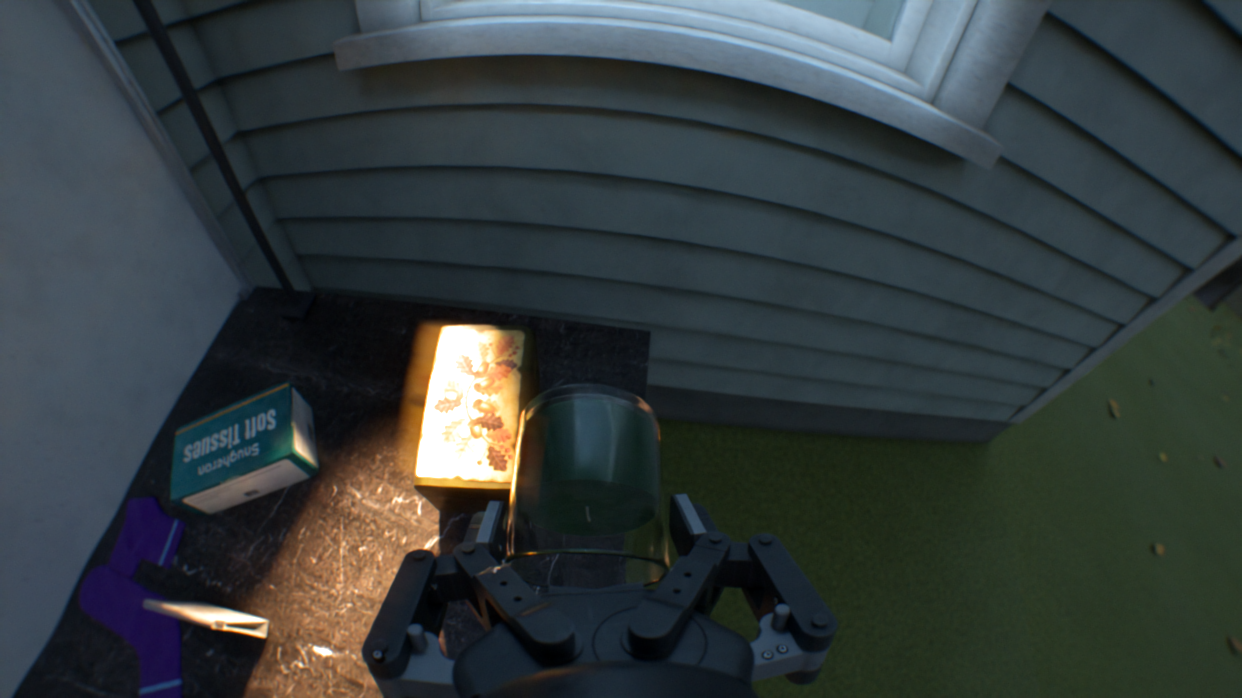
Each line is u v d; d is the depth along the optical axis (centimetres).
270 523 40.1
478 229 82.2
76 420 29.1
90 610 25.6
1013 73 39.3
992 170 54.4
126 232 34.0
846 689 85.6
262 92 52.3
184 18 36.7
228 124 54.5
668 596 11.2
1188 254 50.7
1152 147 38.4
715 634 10.1
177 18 35.6
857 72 49.2
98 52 23.1
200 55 42.6
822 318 93.6
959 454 135.6
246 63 46.4
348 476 46.4
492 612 11.9
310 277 95.0
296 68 50.1
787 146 61.9
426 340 60.3
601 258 85.8
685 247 82.3
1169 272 56.7
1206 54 25.5
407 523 44.3
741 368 110.2
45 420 25.1
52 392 26.0
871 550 112.6
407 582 11.6
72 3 18.5
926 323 88.7
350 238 84.1
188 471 35.0
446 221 80.9
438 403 43.1
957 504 122.4
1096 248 58.5
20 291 21.7
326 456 47.3
